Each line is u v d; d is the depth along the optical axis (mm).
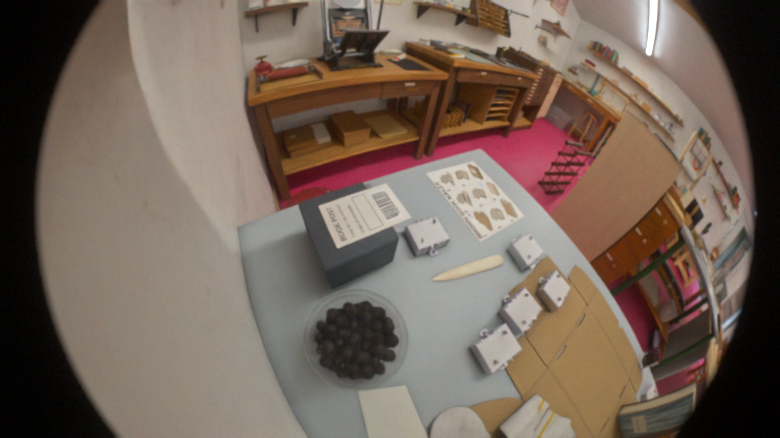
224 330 159
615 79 2033
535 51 2244
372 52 1053
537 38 2053
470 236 401
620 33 1354
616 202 977
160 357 57
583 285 346
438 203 444
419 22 1405
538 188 1844
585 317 299
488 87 1779
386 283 325
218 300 177
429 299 316
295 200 920
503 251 387
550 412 187
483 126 2025
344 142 1435
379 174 1652
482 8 1436
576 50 2429
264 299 277
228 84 507
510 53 1907
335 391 215
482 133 2334
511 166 1995
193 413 52
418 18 1355
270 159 1097
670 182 565
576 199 1268
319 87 931
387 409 205
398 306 304
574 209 1303
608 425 126
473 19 1463
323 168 1623
